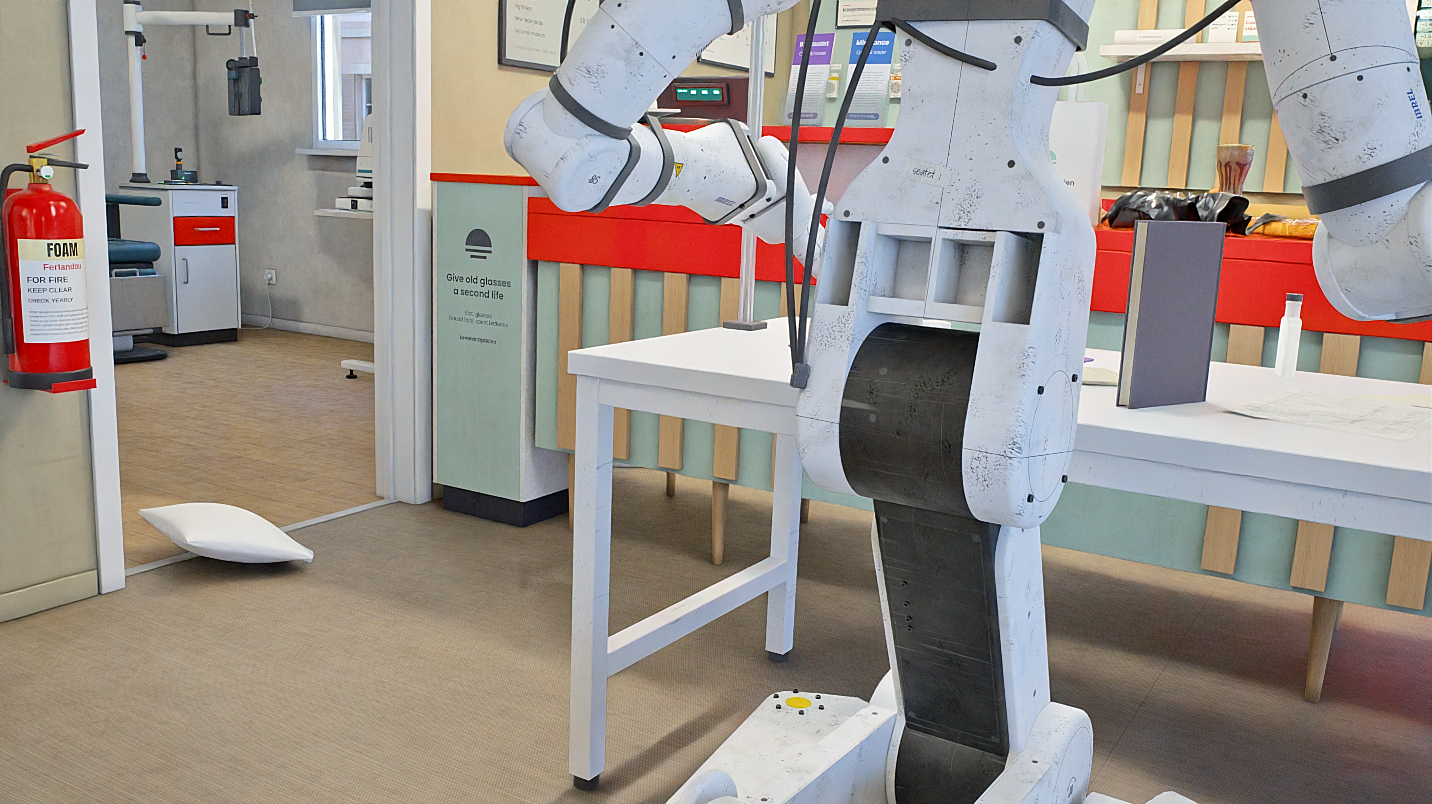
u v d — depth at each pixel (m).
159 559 2.924
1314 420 1.486
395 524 3.291
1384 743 2.204
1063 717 1.169
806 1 4.985
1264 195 4.192
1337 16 0.807
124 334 5.514
